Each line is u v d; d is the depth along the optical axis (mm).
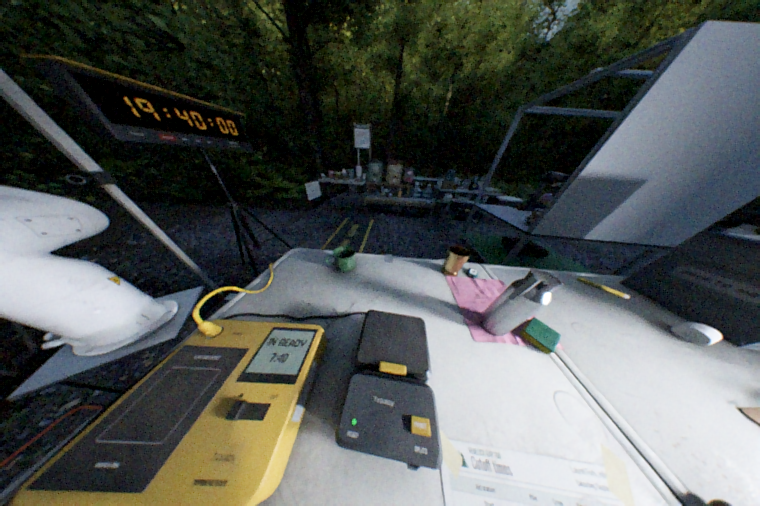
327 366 289
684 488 200
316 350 262
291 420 195
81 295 240
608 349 357
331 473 191
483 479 195
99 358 269
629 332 401
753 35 531
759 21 4852
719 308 413
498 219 1428
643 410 266
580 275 619
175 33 1711
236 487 147
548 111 1296
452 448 214
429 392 200
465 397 264
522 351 339
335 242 1966
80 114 529
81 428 205
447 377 287
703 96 626
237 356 240
